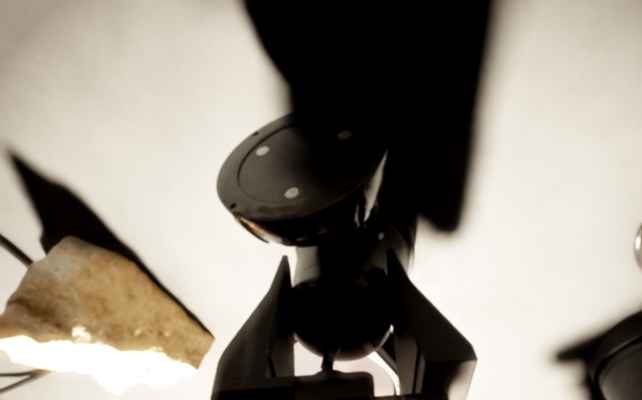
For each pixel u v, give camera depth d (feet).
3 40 0.719
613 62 0.637
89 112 0.784
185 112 0.763
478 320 1.004
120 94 0.755
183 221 0.918
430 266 0.919
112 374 1.010
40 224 0.970
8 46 0.725
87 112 0.784
